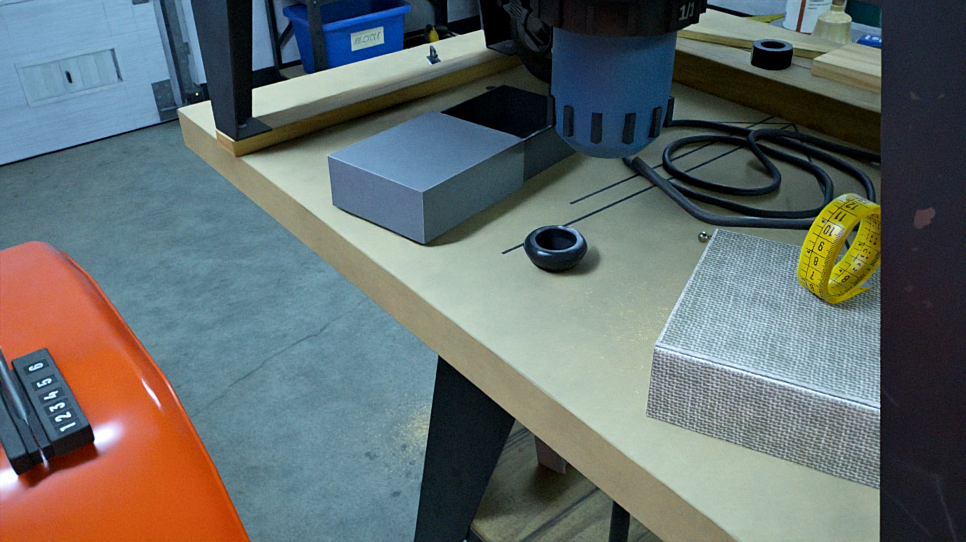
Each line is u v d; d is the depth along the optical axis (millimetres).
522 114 858
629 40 568
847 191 740
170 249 2440
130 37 3012
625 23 547
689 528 455
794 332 480
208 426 1813
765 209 716
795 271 533
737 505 445
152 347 2051
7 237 2514
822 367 453
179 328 2115
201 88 3121
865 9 3117
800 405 448
